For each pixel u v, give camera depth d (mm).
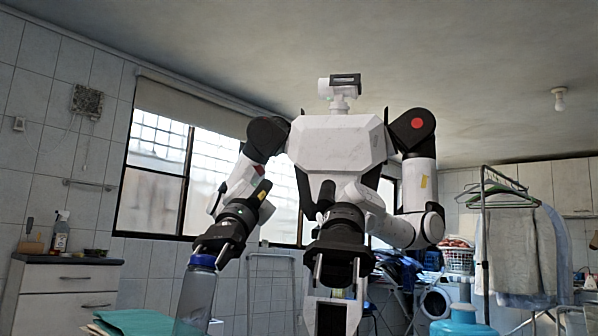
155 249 2846
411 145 1041
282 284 3717
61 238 2354
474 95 3122
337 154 1051
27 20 2394
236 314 3304
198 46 2647
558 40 2287
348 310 1041
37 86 2403
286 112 3808
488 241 2694
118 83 2768
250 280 3359
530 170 4715
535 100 3137
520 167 4797
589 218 4483
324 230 737
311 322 1053
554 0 1947
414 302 5142
